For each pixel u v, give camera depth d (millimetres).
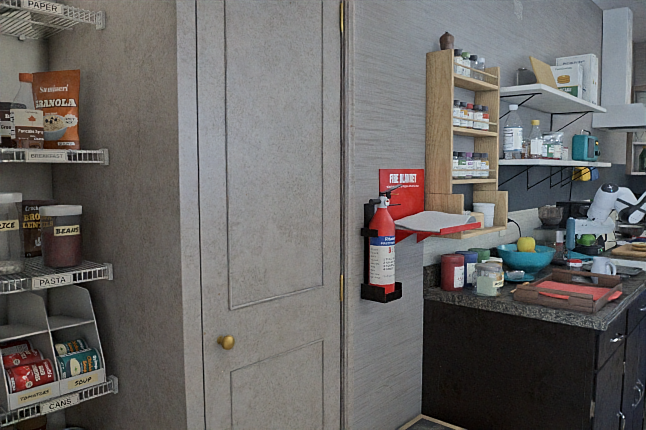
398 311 1818
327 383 1548
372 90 1635
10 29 1467
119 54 1300
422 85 1860
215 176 1200
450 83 1809
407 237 1836
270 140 1323
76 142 1395
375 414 1746
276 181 1347
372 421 1735
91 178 1445
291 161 1384
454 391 1879
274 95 1325
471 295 1823
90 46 1404
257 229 1306
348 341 1590
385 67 1682
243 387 1298
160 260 1199
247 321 1297
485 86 2034
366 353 1687
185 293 1154
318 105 1452
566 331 1605
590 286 1904
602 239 2779
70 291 1503
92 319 1416
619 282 1860
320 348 1515
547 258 2151
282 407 1408
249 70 1259
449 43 1848
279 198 1358
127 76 1279
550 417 1653
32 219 1495
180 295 1153
